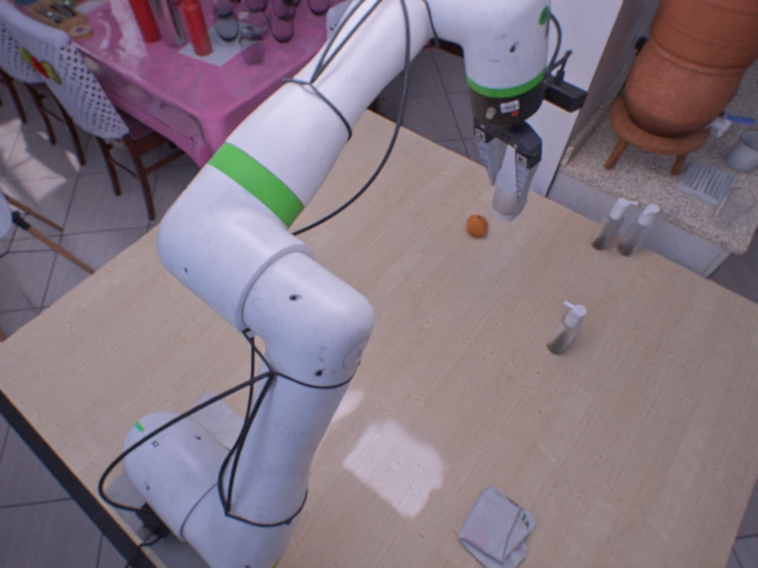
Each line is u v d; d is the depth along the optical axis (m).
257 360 1.119
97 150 2.766
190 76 1.837
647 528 0.919
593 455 0.995
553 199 1.478
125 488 0.960
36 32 1.669
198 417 1.038
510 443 1.011
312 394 0.526
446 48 3.246
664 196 1.302
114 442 1.019
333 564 0.893
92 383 1.091
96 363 1.118
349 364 0.521
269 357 0.533
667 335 1.145
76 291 1.228
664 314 1.176
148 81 1.799
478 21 0.567
